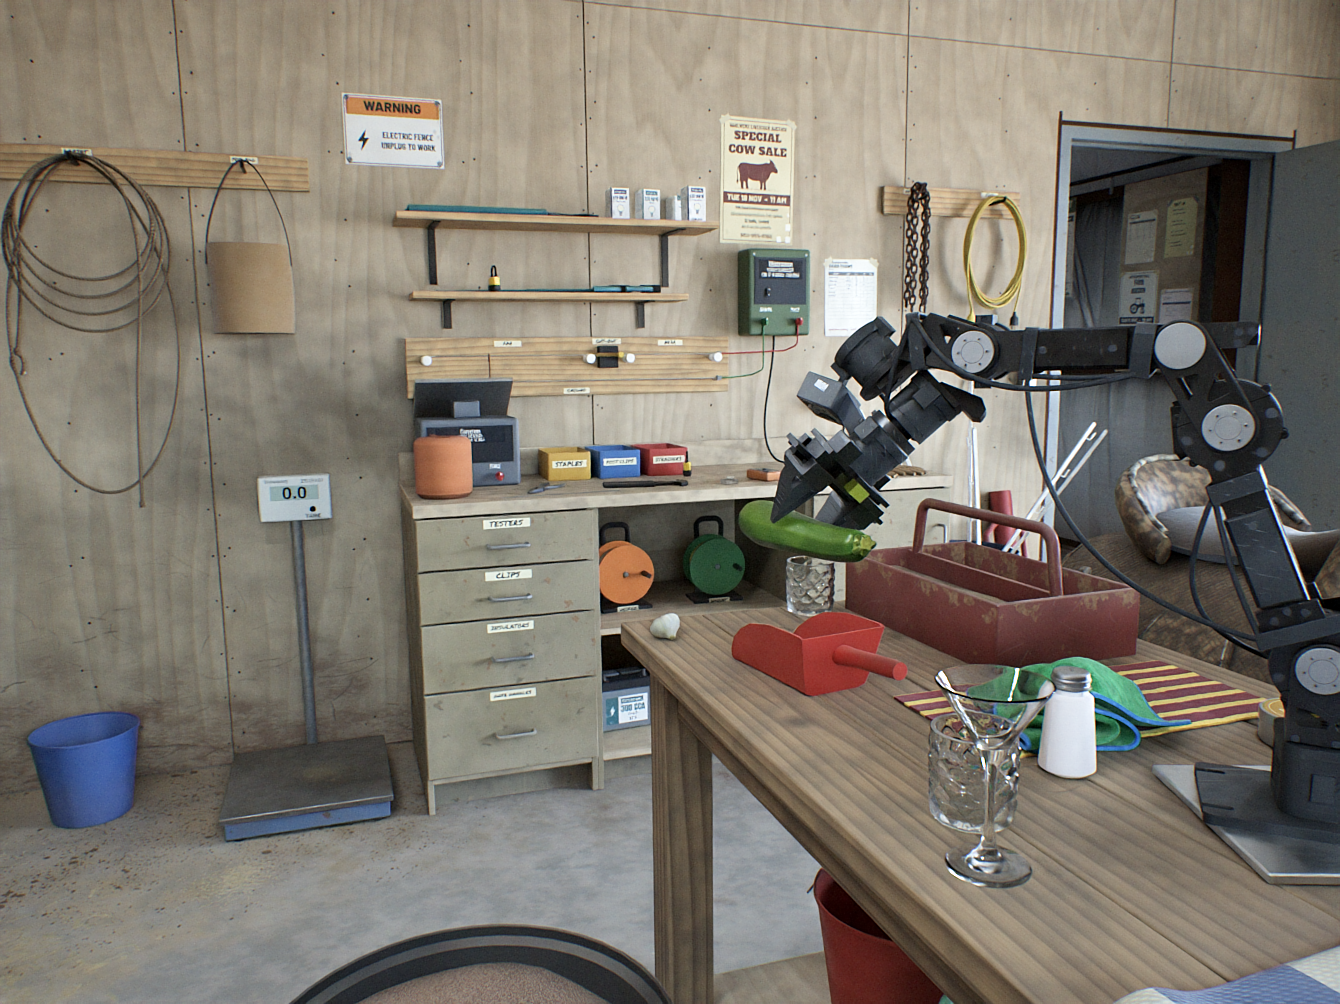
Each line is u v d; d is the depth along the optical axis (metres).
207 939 2.257
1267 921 0.770
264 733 3.252
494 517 2.775
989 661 1.363
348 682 3.316
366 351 3.191
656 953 1.687
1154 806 0.965
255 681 3.221
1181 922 0.770
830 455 1.037
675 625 1.535
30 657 3.003
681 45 3.382
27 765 3.041
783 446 3.685
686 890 1.615
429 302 3.233
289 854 2.639
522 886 2.466
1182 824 0.927
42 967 2.160
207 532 3.113
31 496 2.945
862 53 3.597
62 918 2.349
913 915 0.822
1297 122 4.284
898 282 3.772
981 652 1.378
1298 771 0.890
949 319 0.999
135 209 2.879
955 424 3.939
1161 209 5.463
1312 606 0.872
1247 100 4.182
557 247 3.341
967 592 1.504
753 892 2.426
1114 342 0.926
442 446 2.781
